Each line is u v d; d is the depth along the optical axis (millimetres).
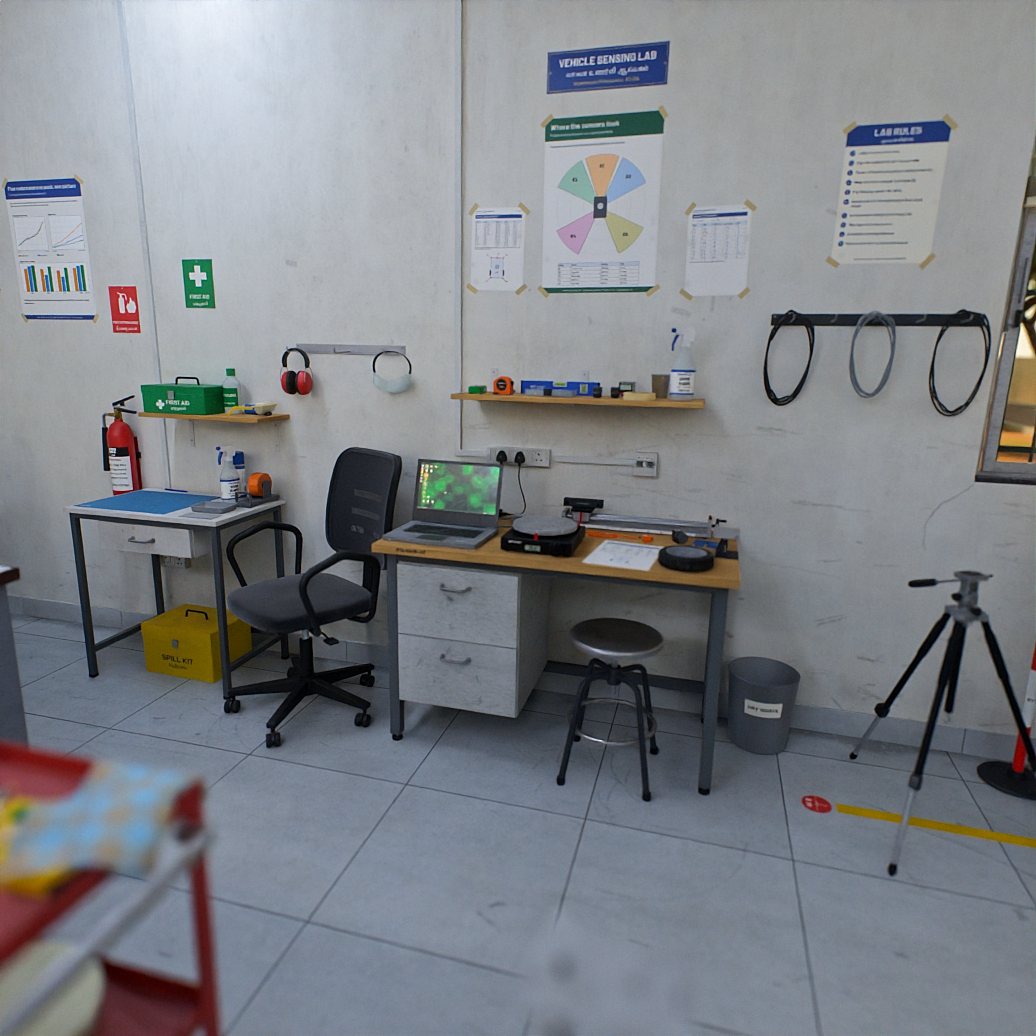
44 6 2985
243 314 3039
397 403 2933
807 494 2573
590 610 2895
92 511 2849
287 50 2747
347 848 2046
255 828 2125
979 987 1647
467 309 2769
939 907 1880
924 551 2509
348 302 2897
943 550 2492
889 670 2627
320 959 1678
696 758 2535
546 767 2460
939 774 2475
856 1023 1550
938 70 2211
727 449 2615
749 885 1937
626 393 2450
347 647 3241
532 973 567
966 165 2242
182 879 1920
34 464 3526
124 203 3080
